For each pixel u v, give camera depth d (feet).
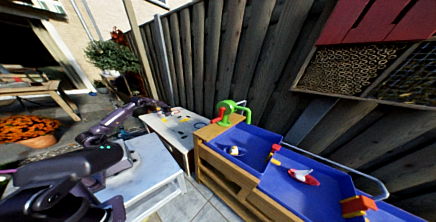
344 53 1.419
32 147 3.859
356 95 1.508
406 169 1.710
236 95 3.132
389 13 1.014
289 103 2.351
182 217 2.410
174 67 4.504
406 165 1.692
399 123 1.562
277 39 2.012
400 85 1.271
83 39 9.197
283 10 1.801
